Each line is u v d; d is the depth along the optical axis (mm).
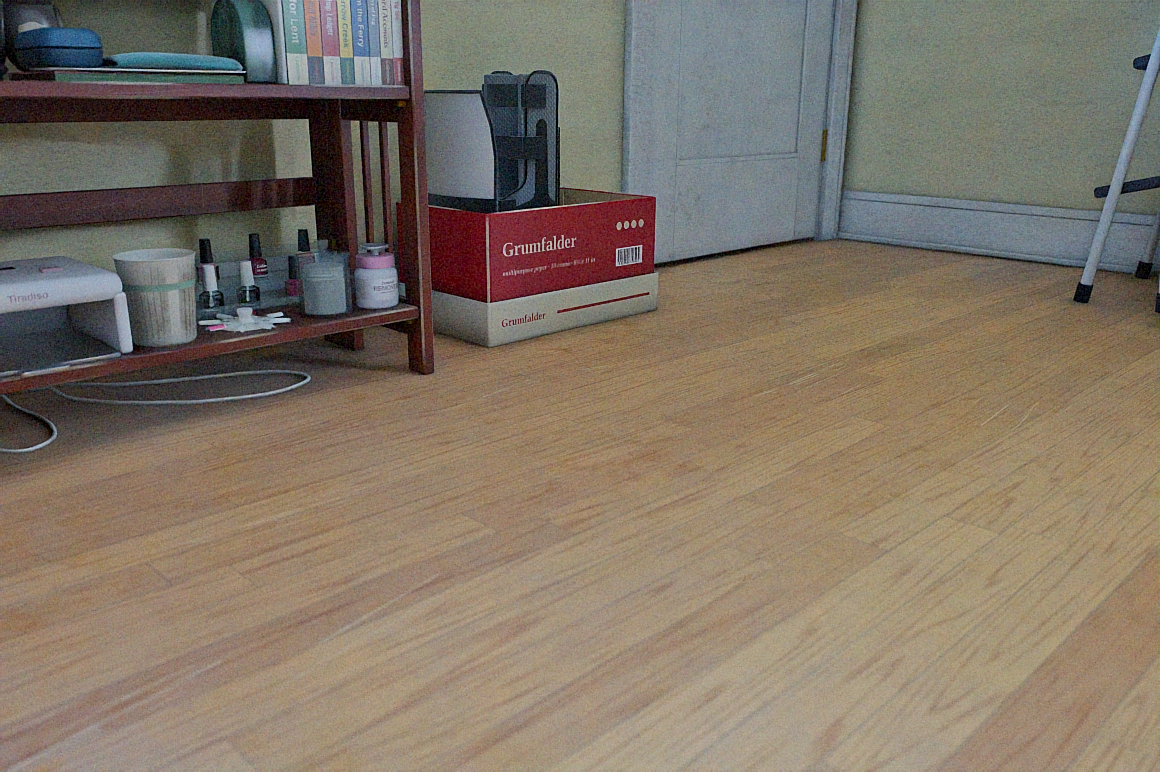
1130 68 2246
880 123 2711
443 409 1287
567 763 608
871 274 2280
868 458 1123
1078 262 2385
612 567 861
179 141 1475
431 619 774
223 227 1552
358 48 1269
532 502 996
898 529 940
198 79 1138
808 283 2166
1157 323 1804
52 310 1239
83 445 1148
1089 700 675
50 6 1186
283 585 825
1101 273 2313
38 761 607
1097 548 903
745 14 2377
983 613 788
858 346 1625
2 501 990
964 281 2201
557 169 1799
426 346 1433
